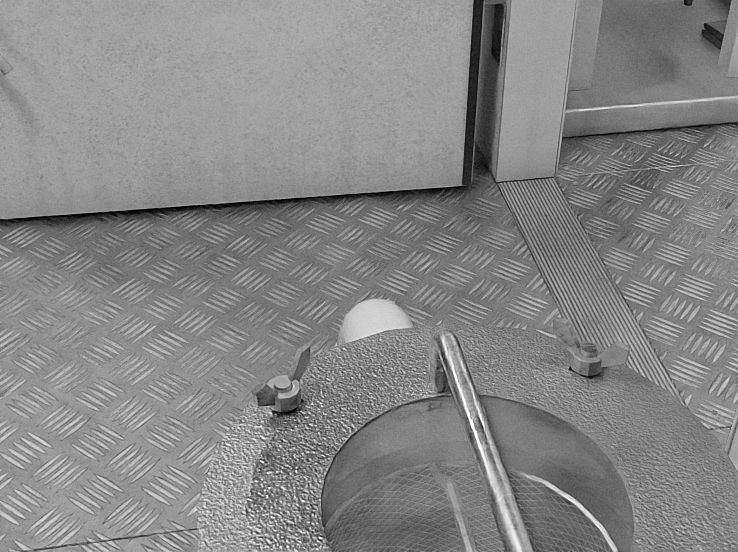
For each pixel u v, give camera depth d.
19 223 1.726
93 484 1.285
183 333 1.508
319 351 1.478
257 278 1.610
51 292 1.582
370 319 0.602
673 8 2.381
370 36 1.608
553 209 1.761
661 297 1.575
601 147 1.922
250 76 1.621
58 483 1.286
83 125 1.633
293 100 1.656
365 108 1.681
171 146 1.675
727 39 1.984
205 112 1.648
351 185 1.764
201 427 1.361
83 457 1.320
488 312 1.547
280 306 1.557
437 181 1.783
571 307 1.556
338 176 1.750
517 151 1.796
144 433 1.352
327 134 1.700
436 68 1.656
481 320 1.532
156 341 1.494
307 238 1.694
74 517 1.244
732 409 1.389
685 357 1.469
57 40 1.546
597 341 1.496
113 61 1.577
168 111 1.638
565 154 1.902
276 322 1.528
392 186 1.776
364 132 1.707
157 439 1.344
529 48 1.683
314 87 1.647
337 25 1.590
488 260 1.648
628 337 1.503
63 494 1.272
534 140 1.788
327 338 1.500
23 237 1.695
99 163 1.676
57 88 1.591
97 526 1.234
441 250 1.669
